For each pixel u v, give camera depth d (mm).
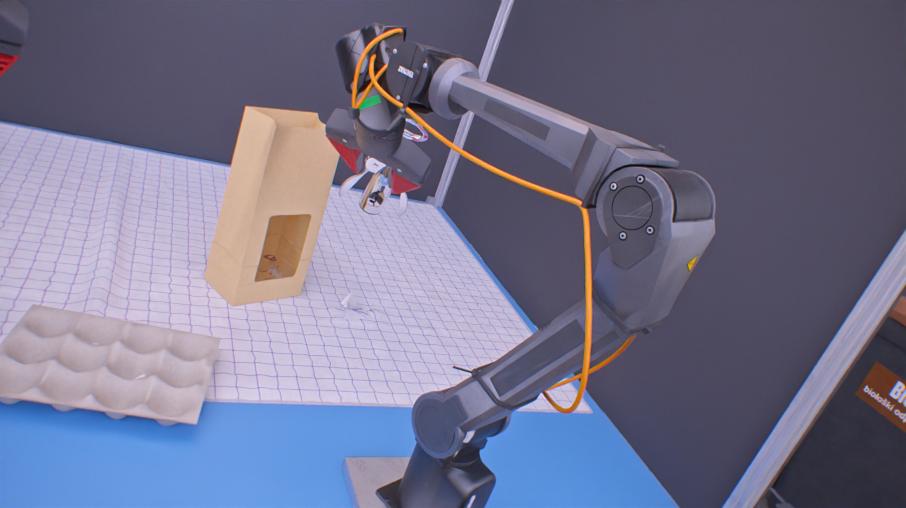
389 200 1554
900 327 1986
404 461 738
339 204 1423
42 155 1159
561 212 1179
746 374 795
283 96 1391
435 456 614
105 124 1298
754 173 823
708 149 895
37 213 981
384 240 1327
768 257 789
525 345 554
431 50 600
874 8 715
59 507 567
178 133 1354
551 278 1179
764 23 841
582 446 909
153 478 626
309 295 1030
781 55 812
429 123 1536
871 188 691
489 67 1499
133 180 1189
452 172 1598
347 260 1187
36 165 1118
